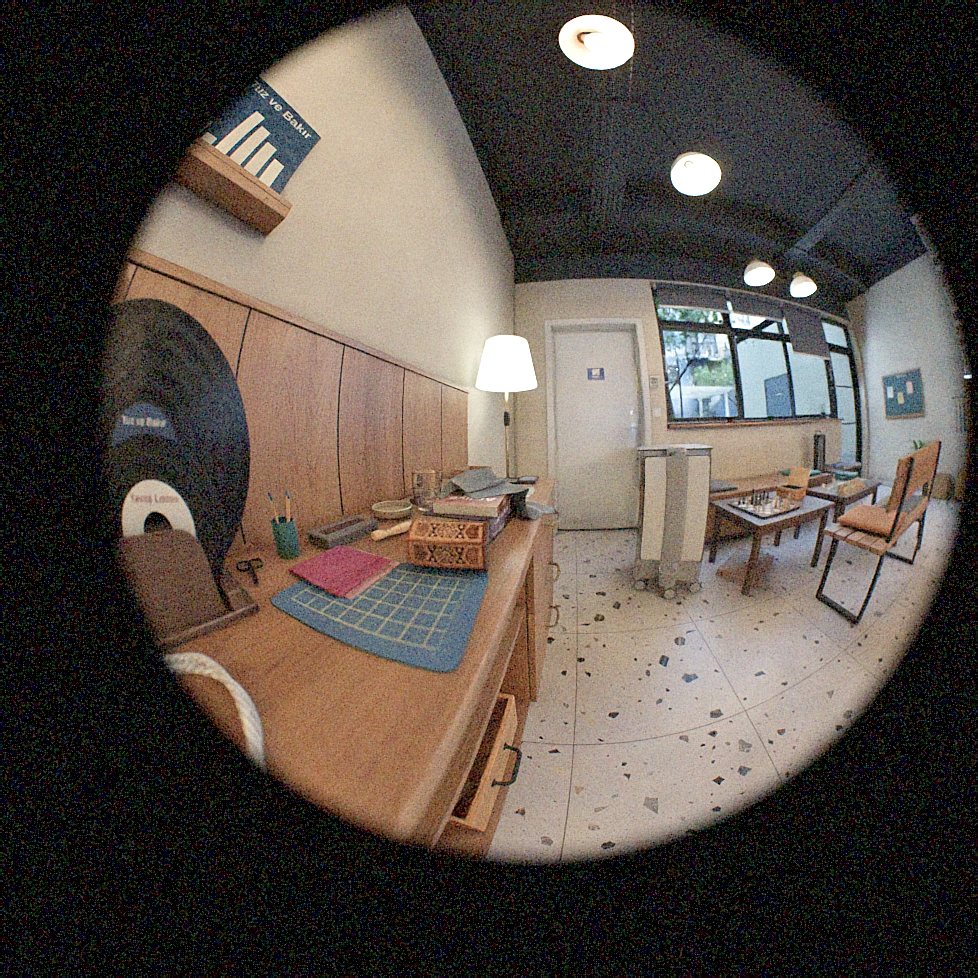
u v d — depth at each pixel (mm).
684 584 1194
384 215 533
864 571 436
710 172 636
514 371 1227
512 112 920
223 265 146
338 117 195
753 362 4696
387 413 636
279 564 207
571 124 1025
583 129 1063
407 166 554
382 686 98
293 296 321
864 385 1584
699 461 1072
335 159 276
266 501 263
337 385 455
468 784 139
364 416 545
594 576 1472
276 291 277
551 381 2314
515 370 1231
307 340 362
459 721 85
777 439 1923
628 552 1772
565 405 2456
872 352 1330
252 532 221
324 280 392
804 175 613
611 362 2406
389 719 70
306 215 283
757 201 1239
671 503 1110
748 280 1342
